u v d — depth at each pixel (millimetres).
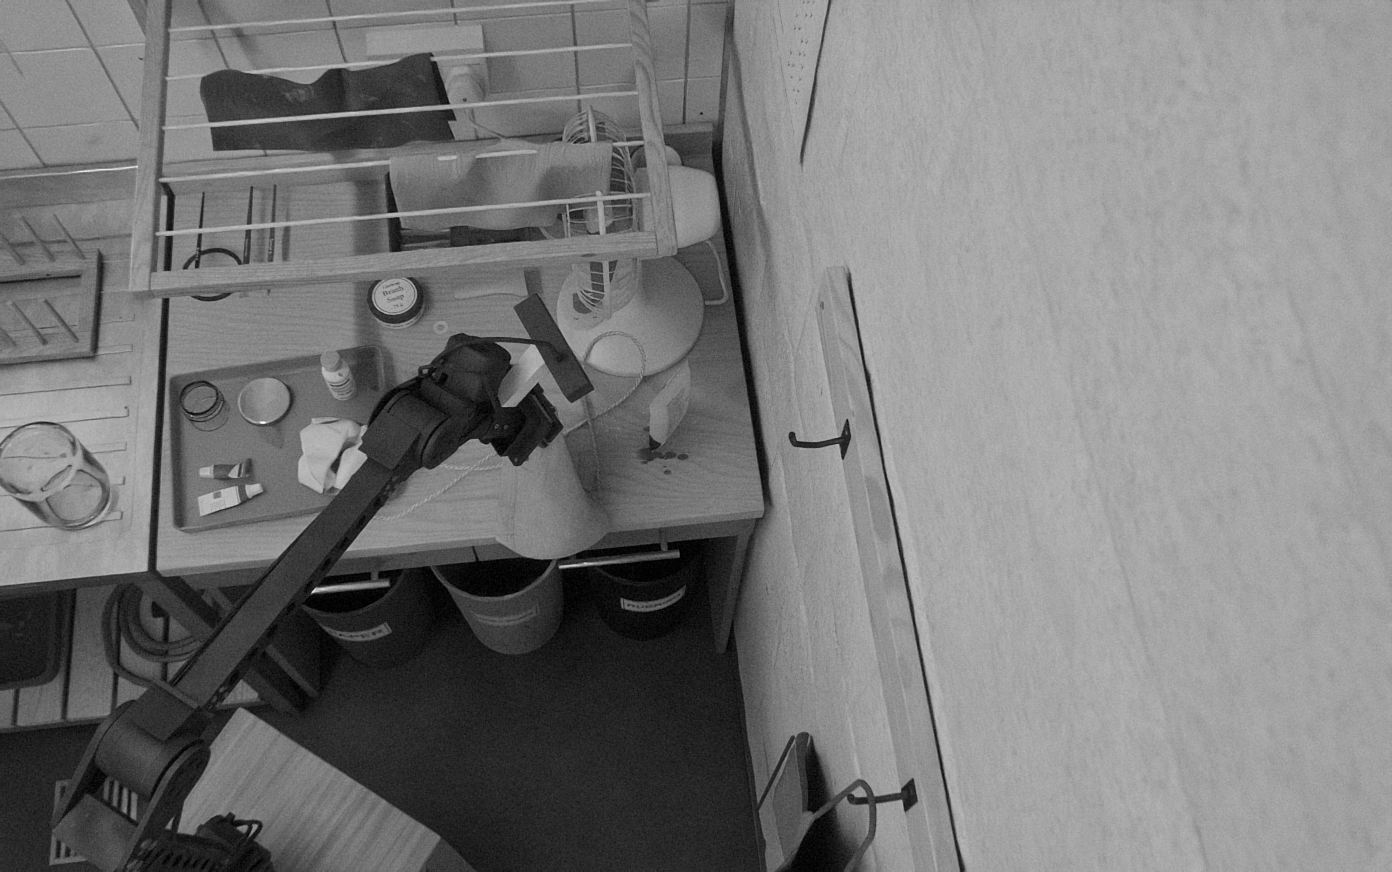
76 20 1683
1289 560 479
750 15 1632
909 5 912
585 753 2570
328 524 1320
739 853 2503
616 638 2665
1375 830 442
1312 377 460
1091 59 610
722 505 1826
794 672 1774
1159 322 567
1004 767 858
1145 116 560
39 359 1886
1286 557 481
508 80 1883
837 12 1133
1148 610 607
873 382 1144
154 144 1490
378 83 1581
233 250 1968
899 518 1092
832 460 1363
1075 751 721
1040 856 800
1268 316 479
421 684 2615
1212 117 509
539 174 1525
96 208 1990
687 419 1877
